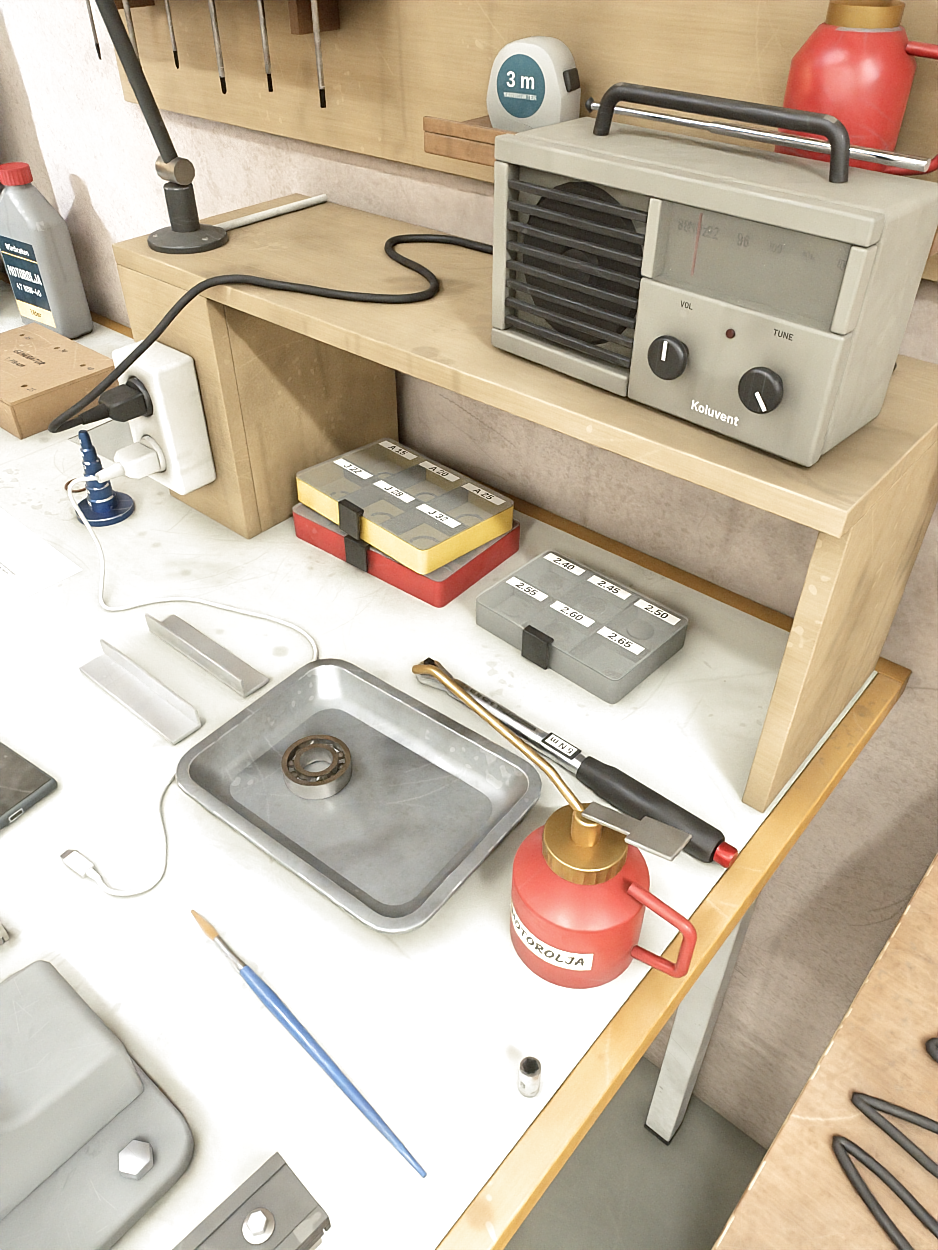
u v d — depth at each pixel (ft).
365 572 3.007
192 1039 1.813
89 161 4.134
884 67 1.748
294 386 3.020
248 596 2.909
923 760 2.767
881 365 1.758
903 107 1.825
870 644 2.402
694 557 2.966
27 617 2.830
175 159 2.655
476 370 2.106
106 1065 1.563
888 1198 1.595
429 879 2.086
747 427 1.784
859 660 2.375
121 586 2.951
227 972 1.923
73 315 4.412
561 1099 1.724
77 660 2.677
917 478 1.979
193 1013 1.854
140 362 2.771
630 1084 4.646
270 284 2.493
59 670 2.644
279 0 2.908
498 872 2.112
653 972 1.921
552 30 2.370
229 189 3.595
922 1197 1.596
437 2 2.547
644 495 2.978
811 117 1.592
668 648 2.638
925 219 1.593
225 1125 1.690
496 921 2.014
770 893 3.507
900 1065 1.772
